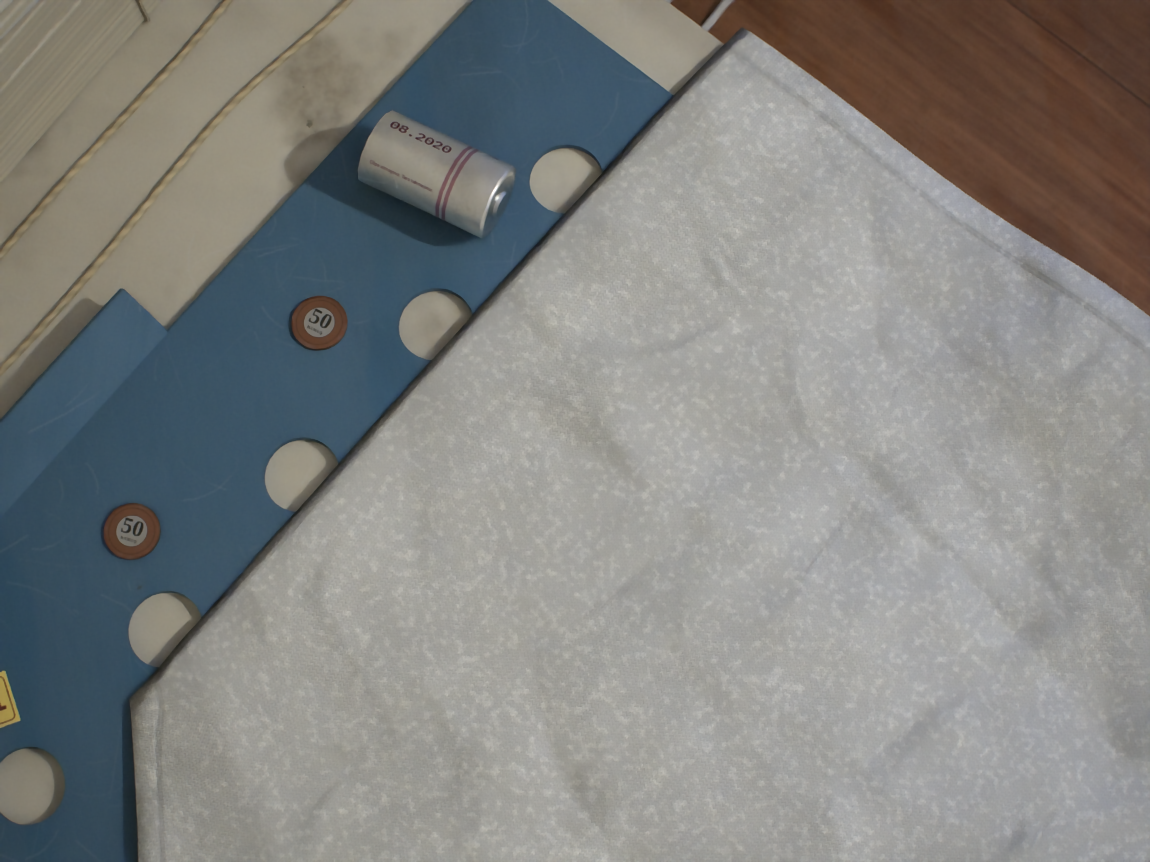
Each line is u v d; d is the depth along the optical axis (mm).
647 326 903
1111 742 856
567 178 930
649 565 878
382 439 895
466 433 894
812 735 860
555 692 866
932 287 905
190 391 905
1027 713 860
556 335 903
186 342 910
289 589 880
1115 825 848
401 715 865
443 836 852
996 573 874
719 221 913
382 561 881
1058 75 1751
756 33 1765
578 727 862
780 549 878
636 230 914
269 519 891
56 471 897
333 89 943
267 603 878
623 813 853
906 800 852
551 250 914
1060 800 851
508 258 917
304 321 909
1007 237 906
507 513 884
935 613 870
